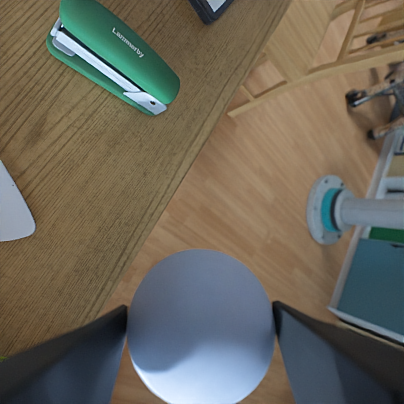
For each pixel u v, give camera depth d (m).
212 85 0.280
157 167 0.245
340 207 1.631
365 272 1.775
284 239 1.538
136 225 0.234
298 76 0.888
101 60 0.192
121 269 0.227
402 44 0.689
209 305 0.090
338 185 1.793
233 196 1.294
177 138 0.257
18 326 0.185
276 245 1.497
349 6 0.928
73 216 0.204
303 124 1.618
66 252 0.202
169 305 0.092
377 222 1.475
